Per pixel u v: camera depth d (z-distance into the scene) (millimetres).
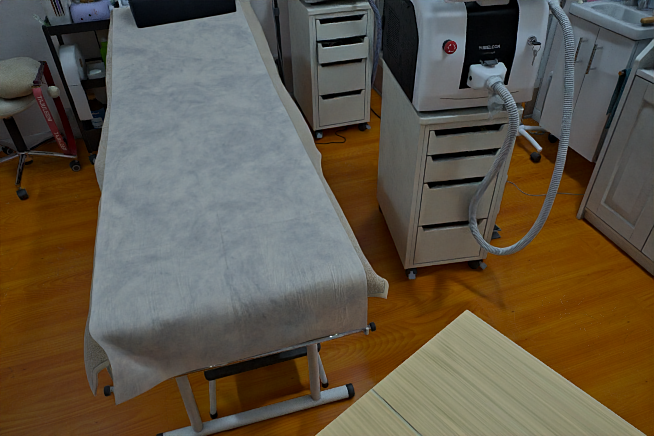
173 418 1632
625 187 2083
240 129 1609
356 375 1742
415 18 1527
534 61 1544
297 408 1617
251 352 1128
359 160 2812
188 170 1432
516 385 740
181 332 1038
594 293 2013
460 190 1833
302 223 1236
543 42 1518
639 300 1980
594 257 2173
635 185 2034
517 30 1487
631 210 2080
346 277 1095
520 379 748
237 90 1839
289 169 1420
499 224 2357
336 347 1835
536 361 772
